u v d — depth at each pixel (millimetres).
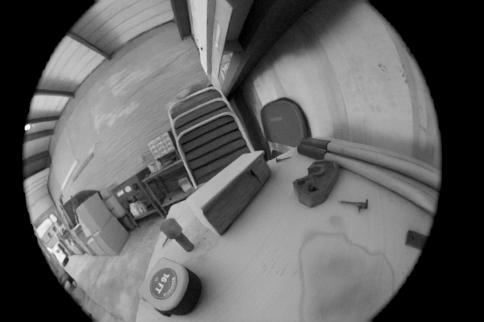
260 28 178
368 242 60
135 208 1737
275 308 58
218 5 84
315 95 353
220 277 114
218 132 789
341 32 107
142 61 1467
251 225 184
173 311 54
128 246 1273
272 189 248
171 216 302
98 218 1069
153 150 1772
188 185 1784
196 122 784
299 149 314
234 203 207
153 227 1642
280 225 160
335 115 324
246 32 223
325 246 96
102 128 1574
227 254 147
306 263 91
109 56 1079
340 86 234
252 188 240
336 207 132
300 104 464
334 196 150
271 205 207
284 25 220
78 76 781
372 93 141
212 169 780
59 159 1216
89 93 1258
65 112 1026
